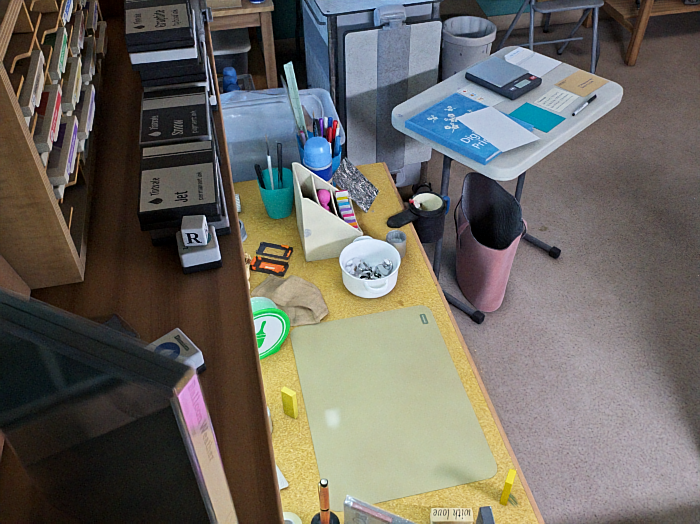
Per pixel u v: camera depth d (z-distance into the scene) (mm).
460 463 1165
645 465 1993
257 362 479
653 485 1947
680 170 3053
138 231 585
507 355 2298
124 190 628
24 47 496
